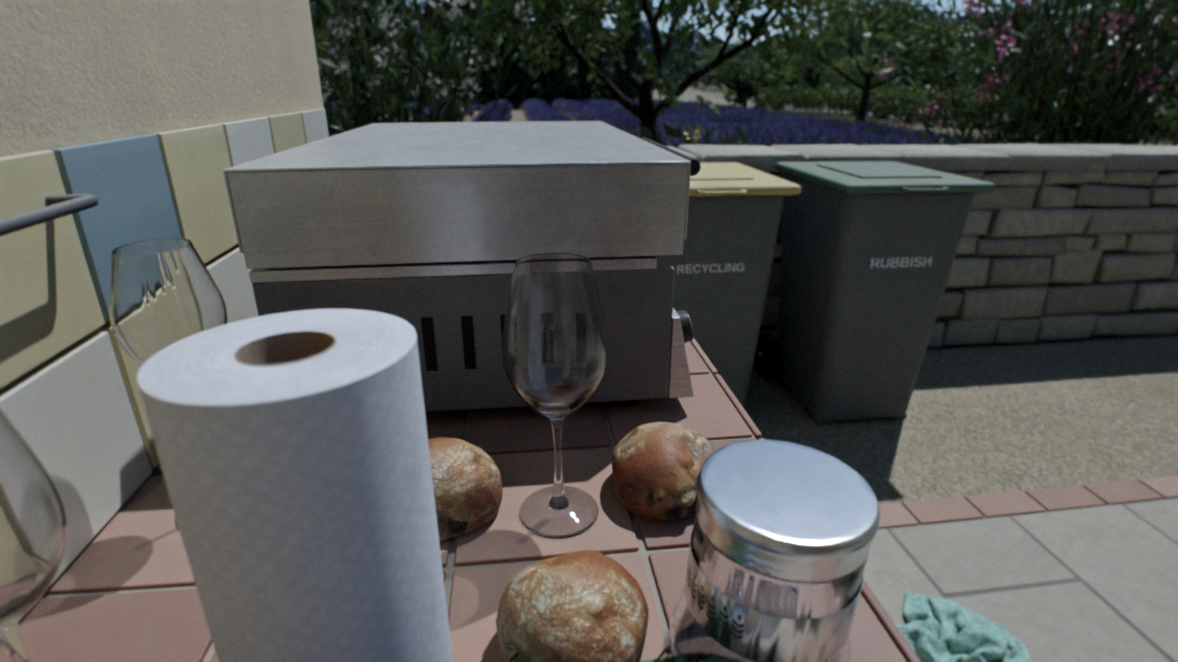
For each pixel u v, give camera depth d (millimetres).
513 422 679
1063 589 1573
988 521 1827
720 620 346
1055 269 2943
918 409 2462
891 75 5068
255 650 282
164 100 645
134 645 403
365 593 288
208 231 710
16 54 446
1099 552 1695
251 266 578
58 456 461
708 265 2004
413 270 599
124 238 554
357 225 576
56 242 469
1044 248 2886
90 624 418
